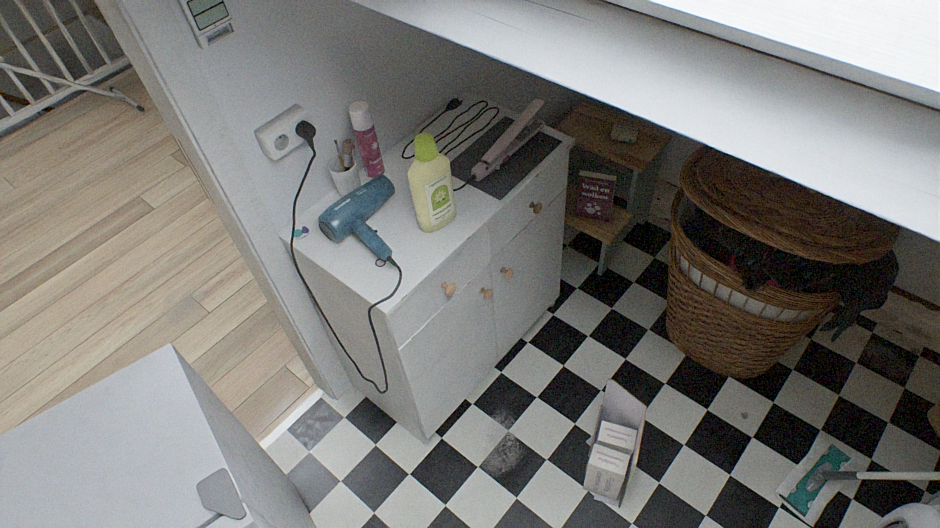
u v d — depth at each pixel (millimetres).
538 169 1590
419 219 1443
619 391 1697
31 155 3095
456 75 1763
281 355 2233
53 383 2224
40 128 3239
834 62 538
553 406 2033
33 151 3115
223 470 1065
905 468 1826
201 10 1080
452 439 1985
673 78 680
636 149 2149
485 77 1878
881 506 1763
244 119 1282
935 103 533
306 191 1524
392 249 1450
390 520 1837
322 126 1461
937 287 1990
